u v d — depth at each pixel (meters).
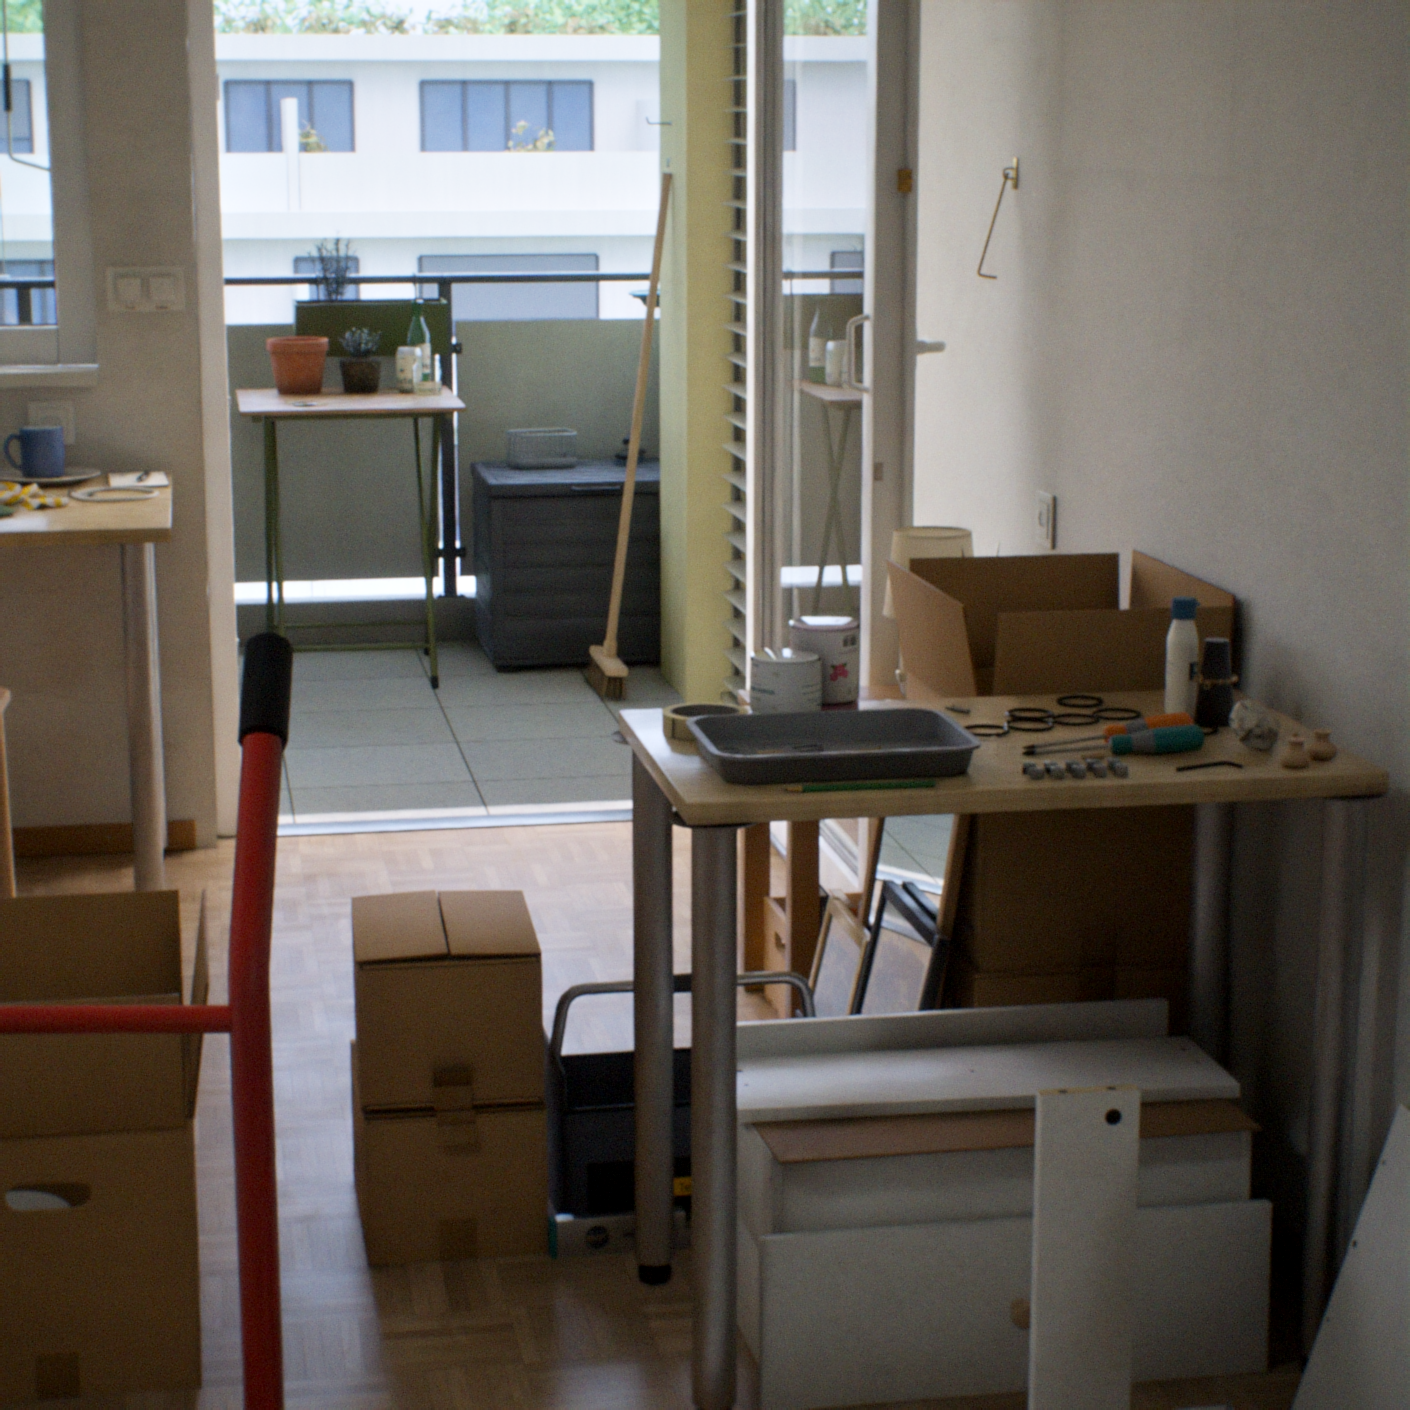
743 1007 4.640
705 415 6.884
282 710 1.750
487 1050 3.566
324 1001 4.673
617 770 6.313
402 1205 3.592
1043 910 3.681
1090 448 4.252
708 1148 3.073
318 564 7.795
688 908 5.218
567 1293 3.516
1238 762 3.160
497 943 3.589
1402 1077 3.220
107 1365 3.230
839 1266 3.176
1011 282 4.625
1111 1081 3.361
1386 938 3.249
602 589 7.402
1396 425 3.170
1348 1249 3.087
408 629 7.839
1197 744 3.187
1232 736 3.292
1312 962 3.471
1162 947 3.721
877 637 4.730
